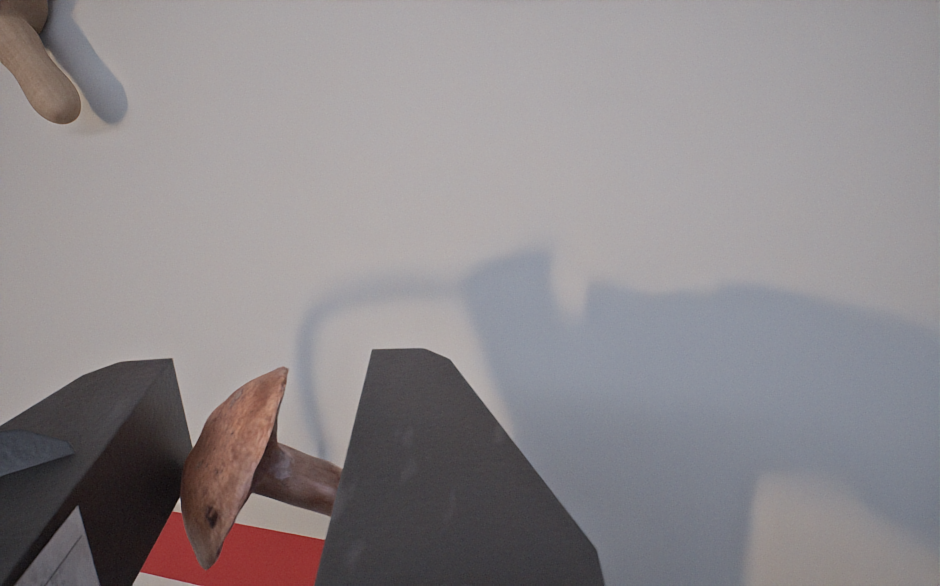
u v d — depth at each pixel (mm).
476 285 268
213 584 322
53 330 341
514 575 91
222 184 302
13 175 341
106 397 134
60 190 332
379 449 116
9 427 126
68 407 131
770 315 235
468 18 260
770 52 228
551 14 250
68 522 107
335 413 293
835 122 224
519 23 254
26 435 116
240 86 295
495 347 268
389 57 272
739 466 242
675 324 245
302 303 294
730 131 234
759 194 233
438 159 269
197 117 303
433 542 96
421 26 266
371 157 278
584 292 255
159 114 309
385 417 124
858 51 220
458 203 268
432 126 268
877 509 230
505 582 90
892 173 220
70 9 321
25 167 338
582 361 257
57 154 331
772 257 233
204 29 298
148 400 136
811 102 225
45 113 295
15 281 347
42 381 347
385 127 275
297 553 306
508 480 108
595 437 258
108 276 327
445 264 271
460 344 272
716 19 232
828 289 229
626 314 251
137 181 317
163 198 313
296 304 295
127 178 318
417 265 275
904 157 218
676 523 251
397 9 269
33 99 294
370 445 117
